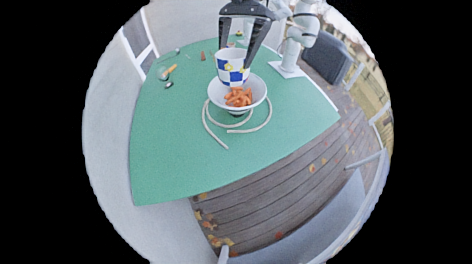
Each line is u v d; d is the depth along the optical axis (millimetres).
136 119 460
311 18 223
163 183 321
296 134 410
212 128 425
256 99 359
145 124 441
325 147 1147
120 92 388
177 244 364
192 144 394
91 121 142
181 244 397
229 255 618
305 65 2112
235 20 1292
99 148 186
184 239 462
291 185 974
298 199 896
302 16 249
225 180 337
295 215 816
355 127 1288
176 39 1219
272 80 563
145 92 567
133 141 396
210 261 465
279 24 1503
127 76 456
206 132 417
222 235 747
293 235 547
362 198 528
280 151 380
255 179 1024
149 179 321
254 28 145
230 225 805
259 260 445
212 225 795
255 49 180
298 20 287
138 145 387
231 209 886
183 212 700
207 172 349
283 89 530
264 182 1006
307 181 977
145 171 335
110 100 294
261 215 849
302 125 429
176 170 347
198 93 517
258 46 176
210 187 326
